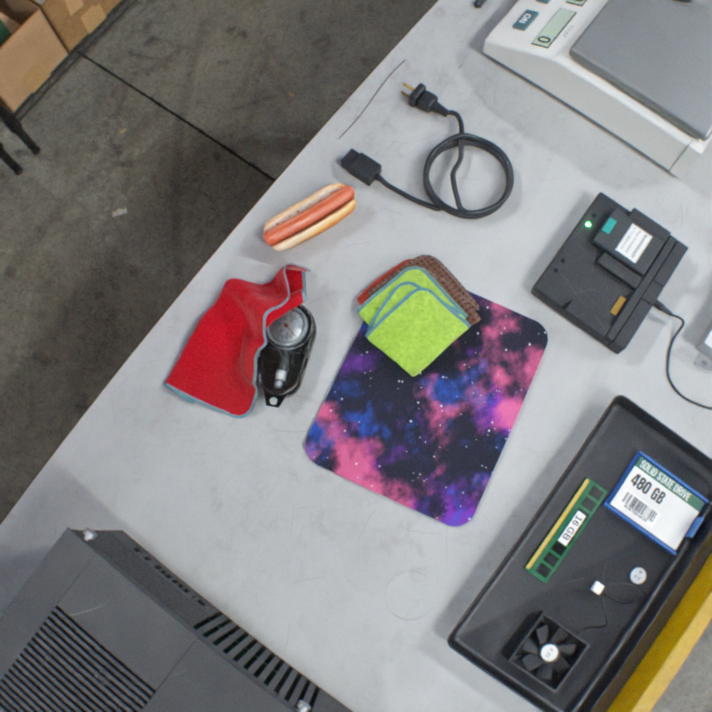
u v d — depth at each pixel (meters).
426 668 0.810
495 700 0.799
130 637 0.663
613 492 0.849
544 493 0.856
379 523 0.852
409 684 0.806
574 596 0.822
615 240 0.888
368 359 0.895
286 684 0.729
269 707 0.646
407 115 0.981
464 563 0.839
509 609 0.821
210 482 0.867
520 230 0.937
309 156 0.968
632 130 0.923
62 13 1.735
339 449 0.870
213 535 0.852
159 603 0.679
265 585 0.837
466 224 0.940
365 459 0.866
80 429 0.885
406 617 0.825
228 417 0.886
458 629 0.815
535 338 0.898
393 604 0.829
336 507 0.858
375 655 0.815
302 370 0.875
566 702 0.792
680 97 0.863
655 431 0.864
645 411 0.847
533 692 0.796
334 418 0.879
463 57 1.003
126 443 0.880
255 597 0.834
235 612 0.830
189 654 0.659
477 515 0.852
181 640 0.662
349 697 0.804
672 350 0.895
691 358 0.892
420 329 0.871
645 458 0.853
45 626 0.666
